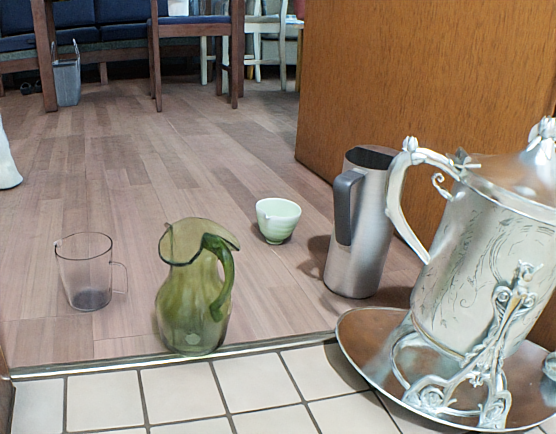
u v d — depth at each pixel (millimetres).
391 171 449
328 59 1055
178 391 589
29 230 1053
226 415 547
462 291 421
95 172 1380
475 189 383
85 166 1445
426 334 486
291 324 686
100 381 616
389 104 844
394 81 810
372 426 501
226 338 672
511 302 374
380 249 663
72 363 648
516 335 406
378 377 527
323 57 1078
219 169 1329
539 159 349
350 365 595
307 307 719
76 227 1046
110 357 657
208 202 1117
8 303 797
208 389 587
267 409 548
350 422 511
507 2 485
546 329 522
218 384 594
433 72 689
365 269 684
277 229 863
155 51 1973
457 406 502
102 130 1861
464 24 584
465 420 457
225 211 1064
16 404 588
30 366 648
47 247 971
